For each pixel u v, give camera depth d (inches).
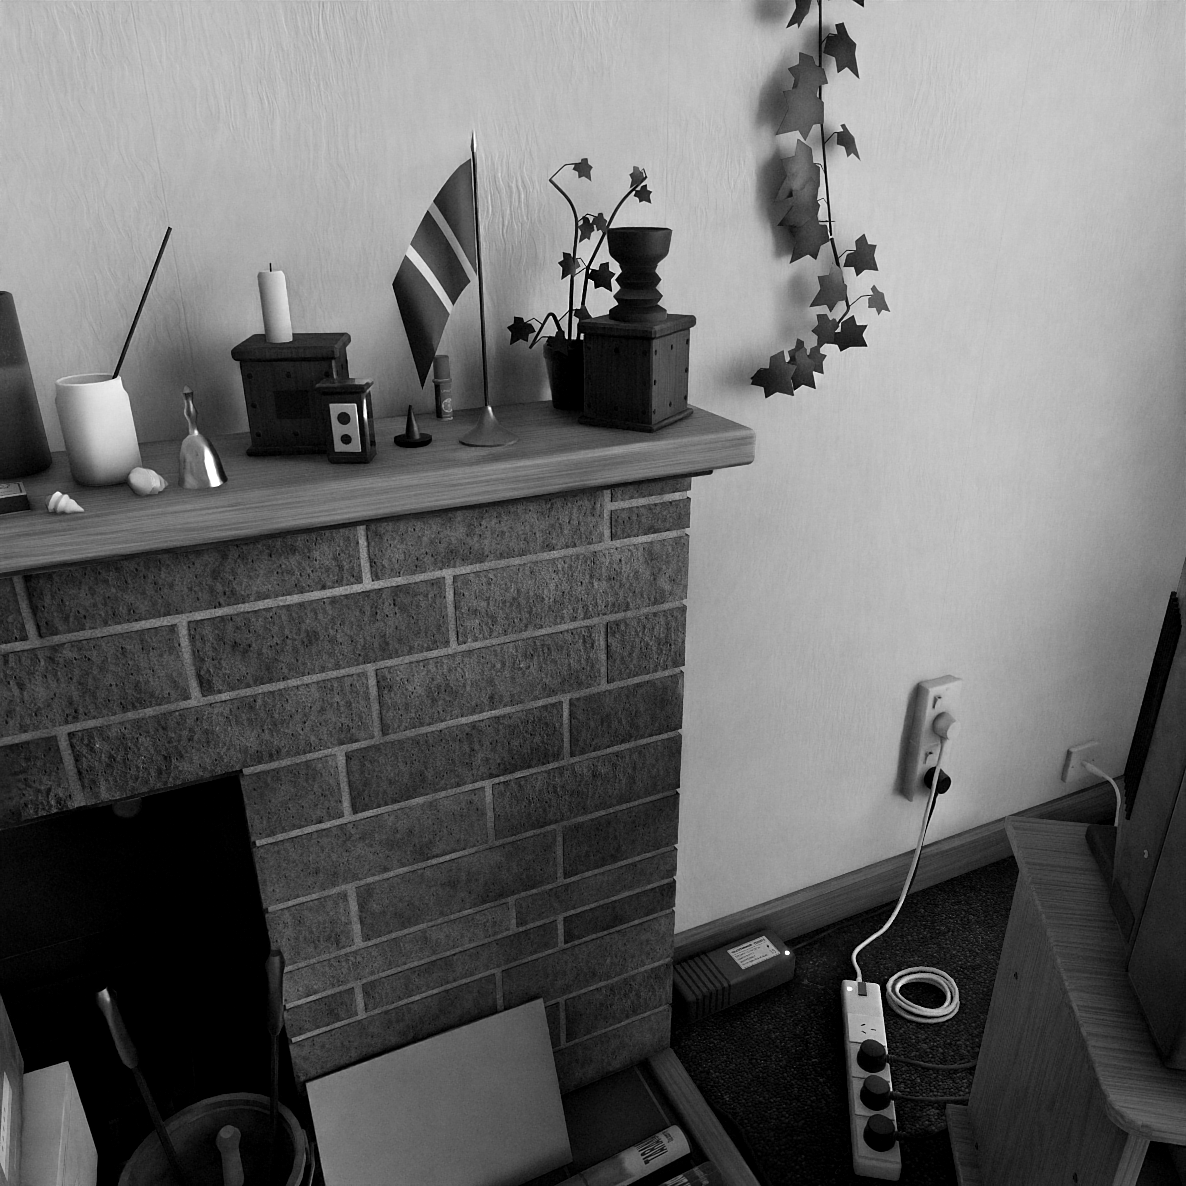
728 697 56.31
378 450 36.37
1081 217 54.32
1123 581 68.53
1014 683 67.48
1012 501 60.52
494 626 40.15
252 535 32.14
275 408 35.20
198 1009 56.55
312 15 35.05
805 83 42.94
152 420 37.73
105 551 30.25
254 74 34.96
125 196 34.65
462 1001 47.18
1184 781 30.18
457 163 39.05
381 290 39.61
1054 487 61.72
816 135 45.43
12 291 34.25
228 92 34.82
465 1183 47.14
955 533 59.38
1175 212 57.31
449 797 42.50
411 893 43.42
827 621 57.48
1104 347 58.96
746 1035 58.99
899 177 48.23
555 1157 48.97
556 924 48.14
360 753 39.69
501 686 41.35
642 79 40.99
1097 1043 32.53
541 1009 48.98
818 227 46.13
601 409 39.48
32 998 50.74
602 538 40.95
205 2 33.56
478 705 41.22
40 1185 34.49
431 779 41.54
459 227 34.35
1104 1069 31.59
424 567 37.87
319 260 38.18
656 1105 52.38
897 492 56.05
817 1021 59.94
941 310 52.49
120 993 52.85
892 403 53.42
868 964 64.22
